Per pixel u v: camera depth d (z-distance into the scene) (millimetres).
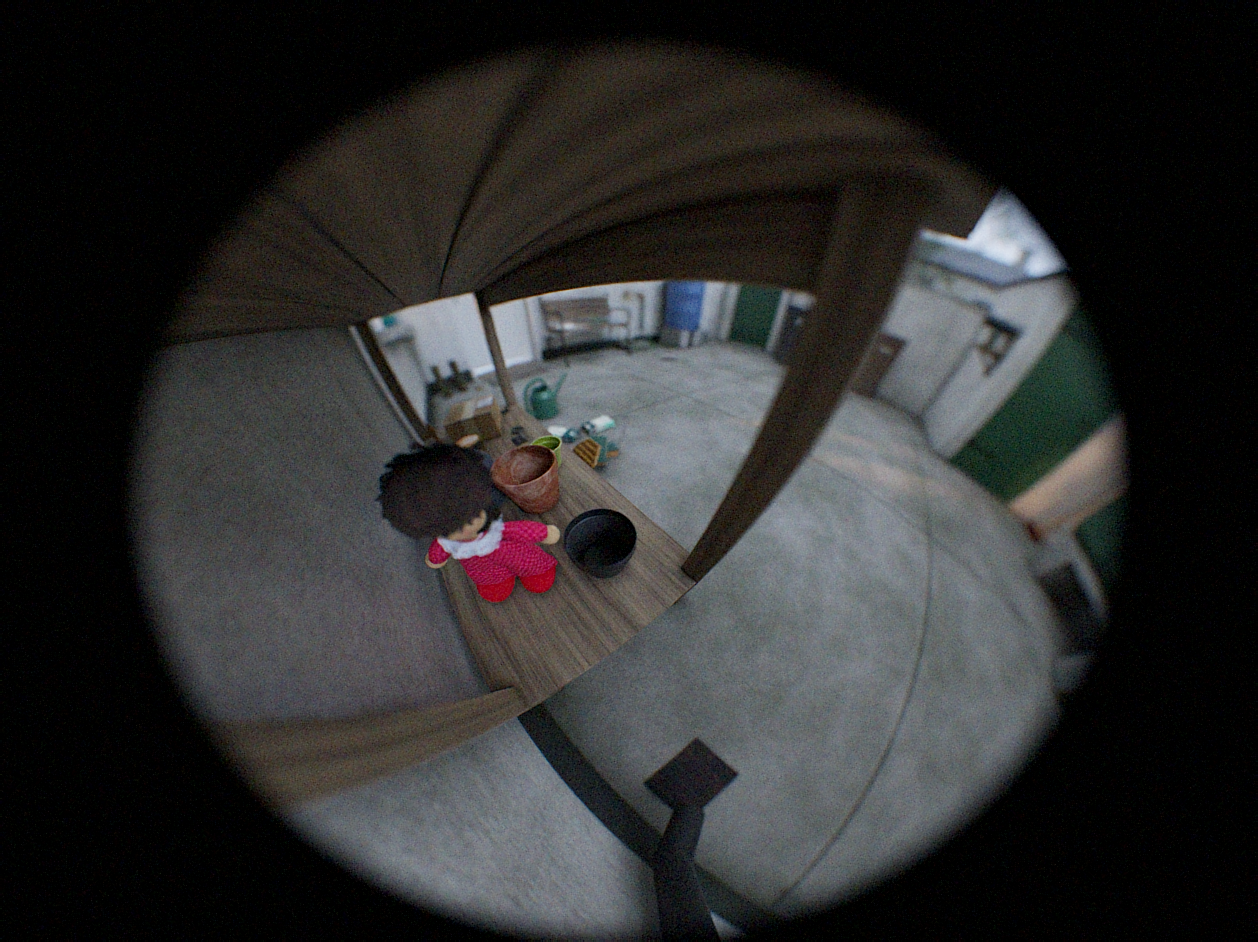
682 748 350
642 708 428
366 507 310
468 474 211
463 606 378
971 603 449
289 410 167
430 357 1688
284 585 100
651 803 251
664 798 257
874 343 82
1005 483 831
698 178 69
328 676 92
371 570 247
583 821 152
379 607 220
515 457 535
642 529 526
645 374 2070
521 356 2443
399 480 183
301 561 133
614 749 352
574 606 398
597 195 97
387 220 60
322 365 264
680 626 584
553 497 538
